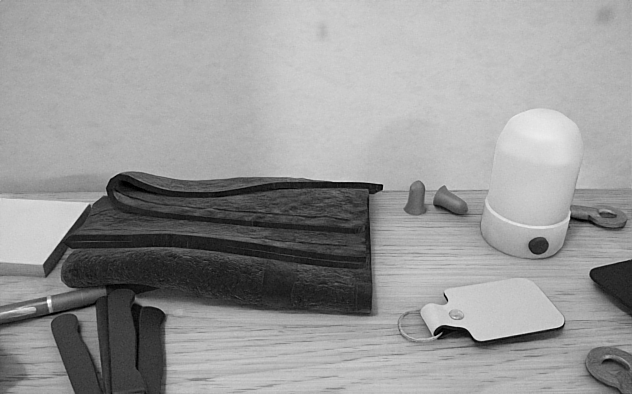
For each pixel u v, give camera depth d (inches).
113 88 17.44
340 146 18.45
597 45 17.02
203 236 14.01
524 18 16.63
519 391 11.59
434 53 17.09
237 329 13.15
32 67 17.09
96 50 16.89
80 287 13.71
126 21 16.51
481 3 16.42
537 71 17.38
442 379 11.88
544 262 15.27
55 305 13.38
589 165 18.89
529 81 17.52
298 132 18.20
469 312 13.16
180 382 11.81
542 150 14.06
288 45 16.92
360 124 18.11
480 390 11.62
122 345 11.88
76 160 18.54
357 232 14.68
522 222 14.98
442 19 16.62
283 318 13.46
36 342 12.74
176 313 13.60
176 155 18.51
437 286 14.44
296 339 12.88
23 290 14.27
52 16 16.41
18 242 15.32
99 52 16.92
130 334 12.18
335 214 15.16
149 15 16.45
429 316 13.00
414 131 18.24
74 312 13.60
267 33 16.74
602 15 16.61
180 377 11.93
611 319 13.37
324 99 17.71
